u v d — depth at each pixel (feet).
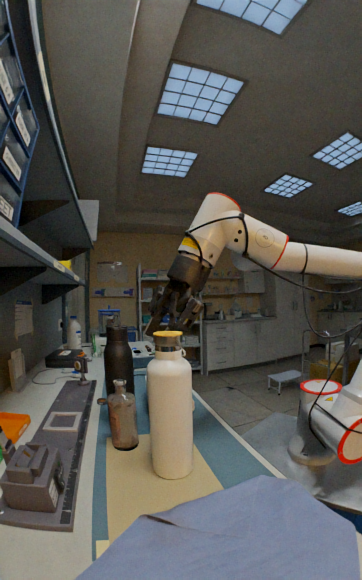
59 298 5.044
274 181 9.356
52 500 0.643
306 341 13.905
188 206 11.468
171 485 0.967
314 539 0.482
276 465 1.557
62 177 2.197
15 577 0.229
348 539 0.415
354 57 2.719
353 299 15.056
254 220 1.403
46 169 1.984
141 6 1.936
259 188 10.282
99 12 1.654
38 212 2.641
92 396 2.116
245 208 12.484
